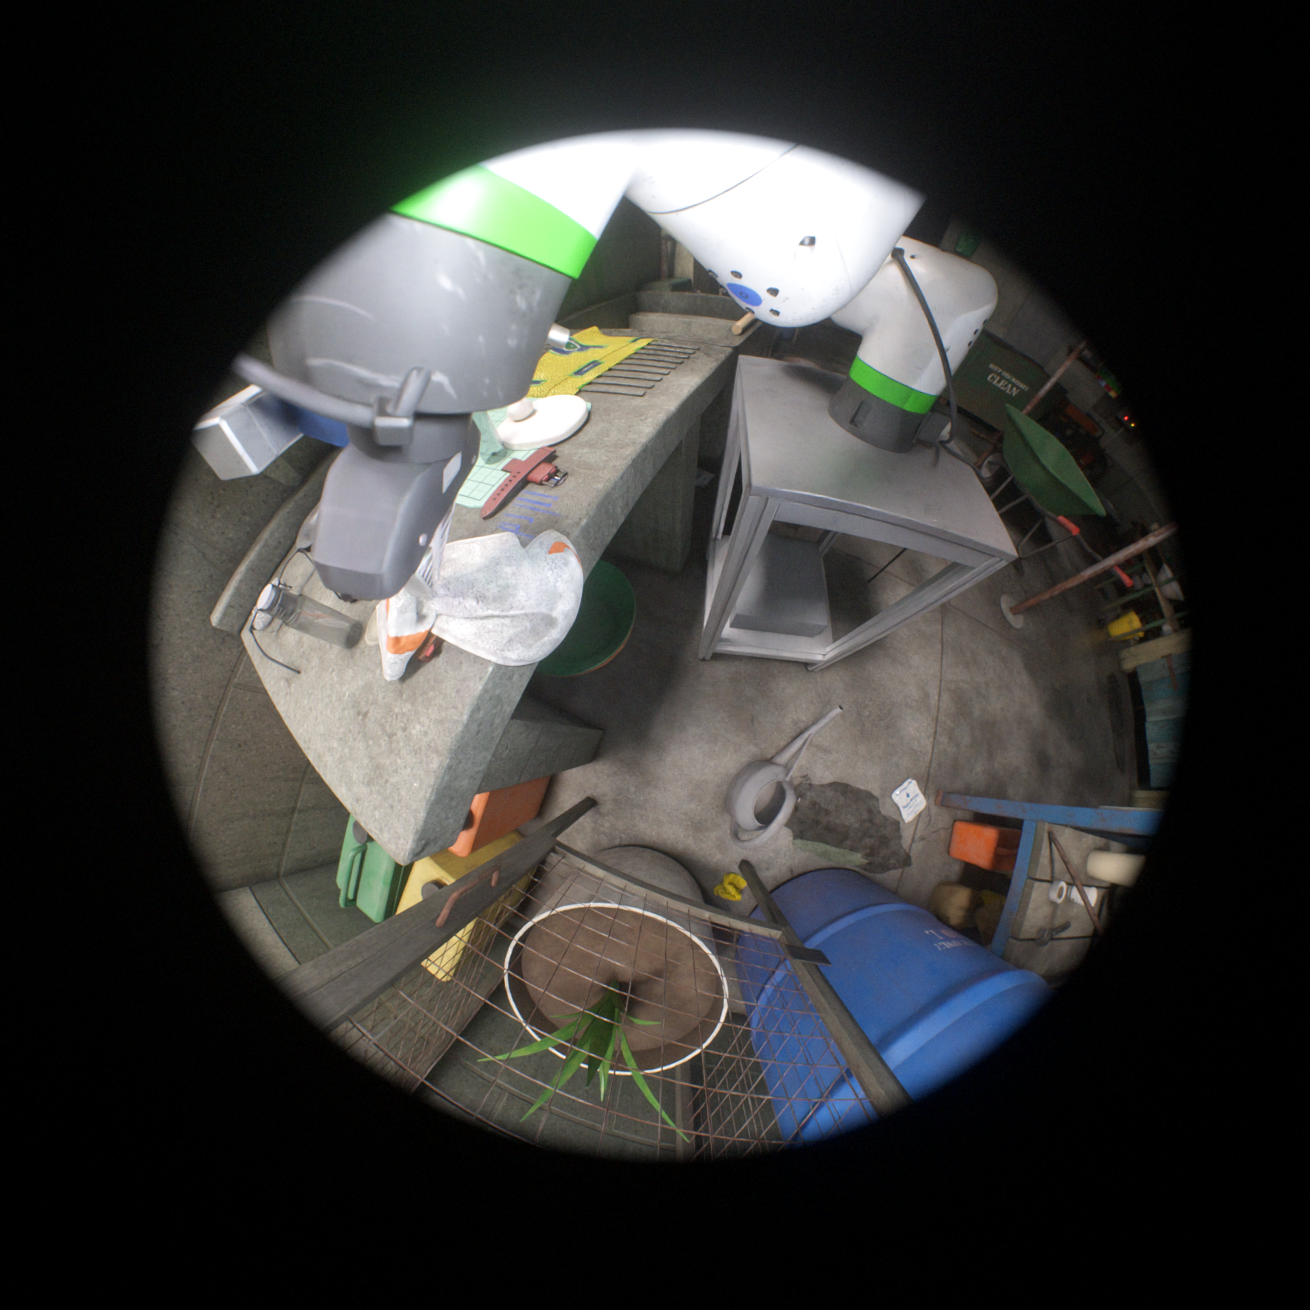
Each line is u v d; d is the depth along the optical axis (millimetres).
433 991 326
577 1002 374
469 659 208
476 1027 296
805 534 1157
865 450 311
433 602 187
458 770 201
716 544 952
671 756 871
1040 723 833
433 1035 232
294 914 260
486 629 204
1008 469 979
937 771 812
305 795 394
